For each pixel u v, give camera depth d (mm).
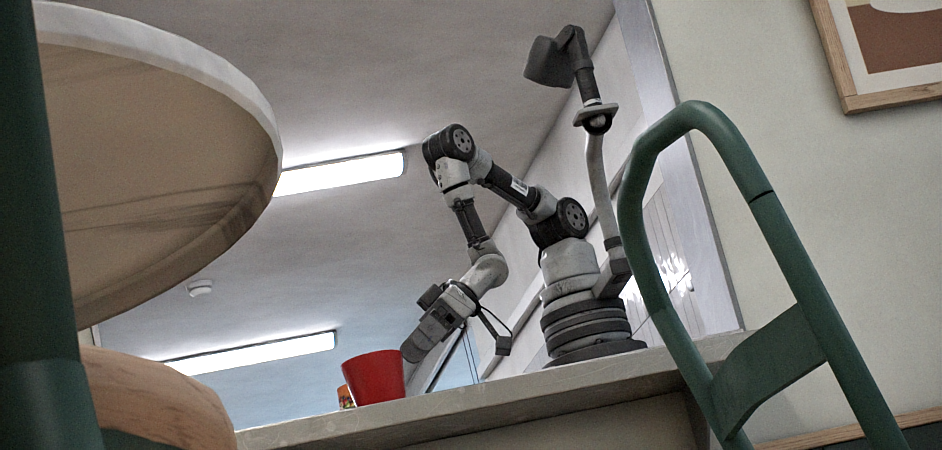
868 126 3454
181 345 9156
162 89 1083
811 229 3370
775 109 3432
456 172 3175
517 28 6557
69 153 1137
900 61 3494
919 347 3334
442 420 3009
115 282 1378
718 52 3449
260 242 8018
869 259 3371
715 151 3386
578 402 3126
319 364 10091
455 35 6487
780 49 3473
